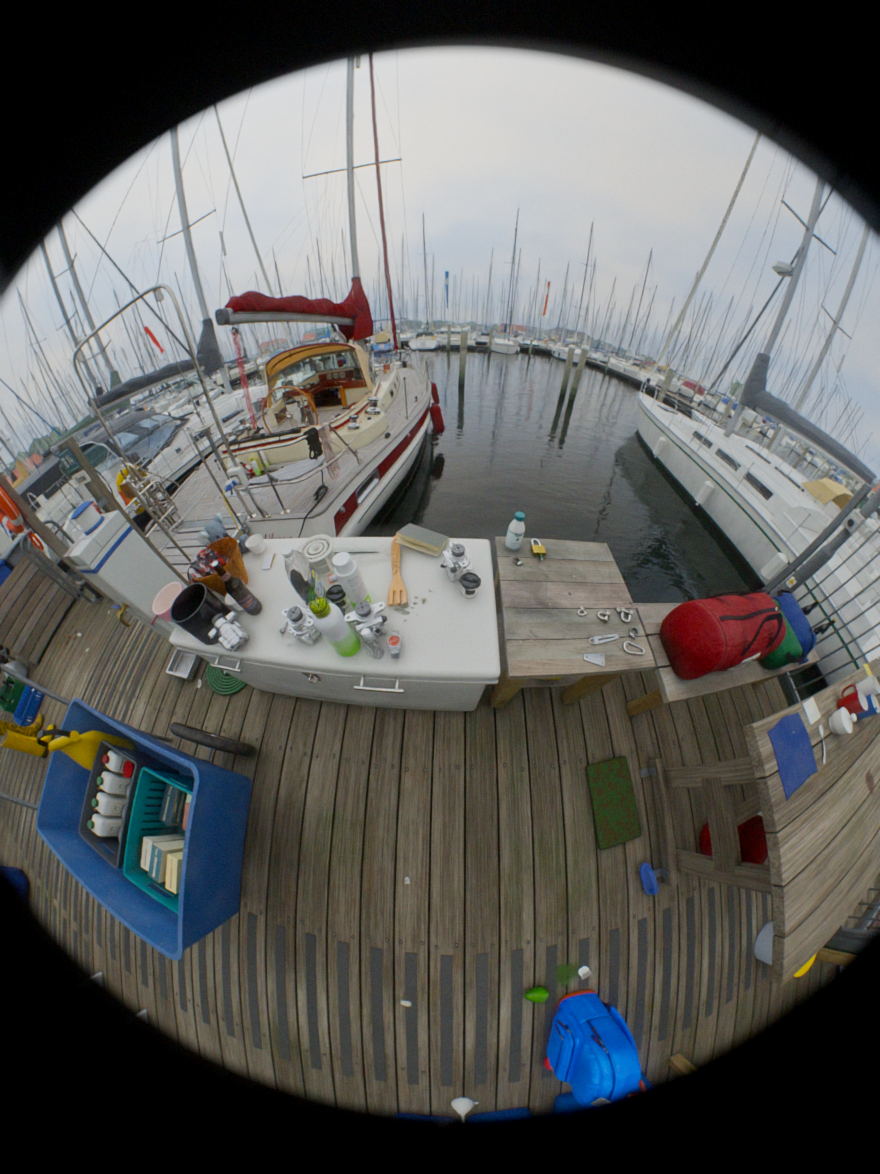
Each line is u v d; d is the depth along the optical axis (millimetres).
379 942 489
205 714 989
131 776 423
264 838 696
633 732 1081
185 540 1812
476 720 1130
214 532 760
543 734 1090
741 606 718
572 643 737
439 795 918
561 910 590
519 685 854
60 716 636
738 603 728
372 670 670
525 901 629
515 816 866
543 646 729
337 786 915
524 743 1066
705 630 683
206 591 606
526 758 1023
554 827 829
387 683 797
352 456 2685
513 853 766
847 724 299
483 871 719
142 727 842
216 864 359
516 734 1092
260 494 2235
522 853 764
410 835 804
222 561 779
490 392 8811
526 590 852
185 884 236
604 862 708
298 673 780
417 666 680
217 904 286
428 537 928
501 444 5399
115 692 904
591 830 806
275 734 1001
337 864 689
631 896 586
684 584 3095
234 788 545
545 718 1137
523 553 956
